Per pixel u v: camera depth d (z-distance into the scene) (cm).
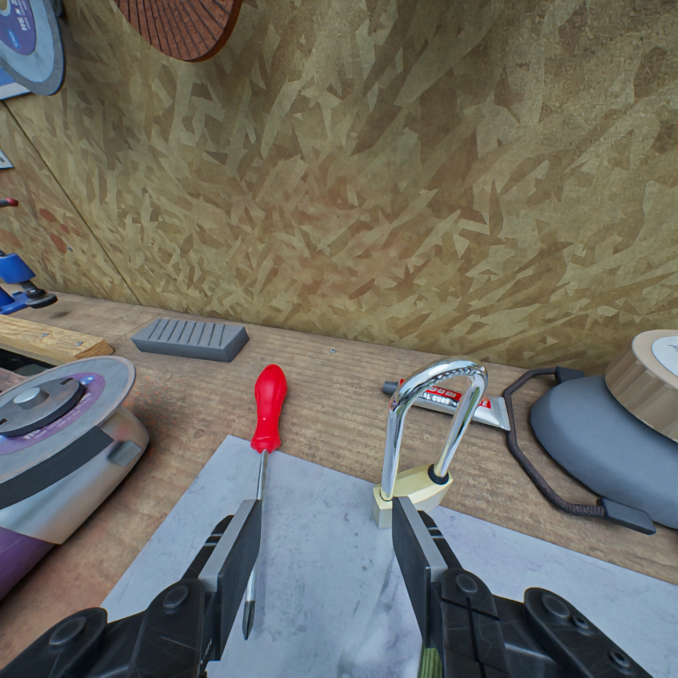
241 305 36.5
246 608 13.0
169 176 27.2
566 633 5.2
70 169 31.2
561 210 18.2
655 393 14.0
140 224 33.1
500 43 14.6
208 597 6.3
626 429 15.7
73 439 13.6
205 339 31.2
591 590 13.6
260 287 33.0
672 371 14.0
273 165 22.9
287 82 18.9
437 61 15.8
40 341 33.4
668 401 13.6
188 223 30.4
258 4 16.8
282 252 28.5
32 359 60.5
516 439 20.4
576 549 15.2
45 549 15.6
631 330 21.6
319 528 16.6
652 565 14.4
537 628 5.4
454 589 6.1
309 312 32.9
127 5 15.6
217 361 31.5
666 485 14.5
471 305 25.0
